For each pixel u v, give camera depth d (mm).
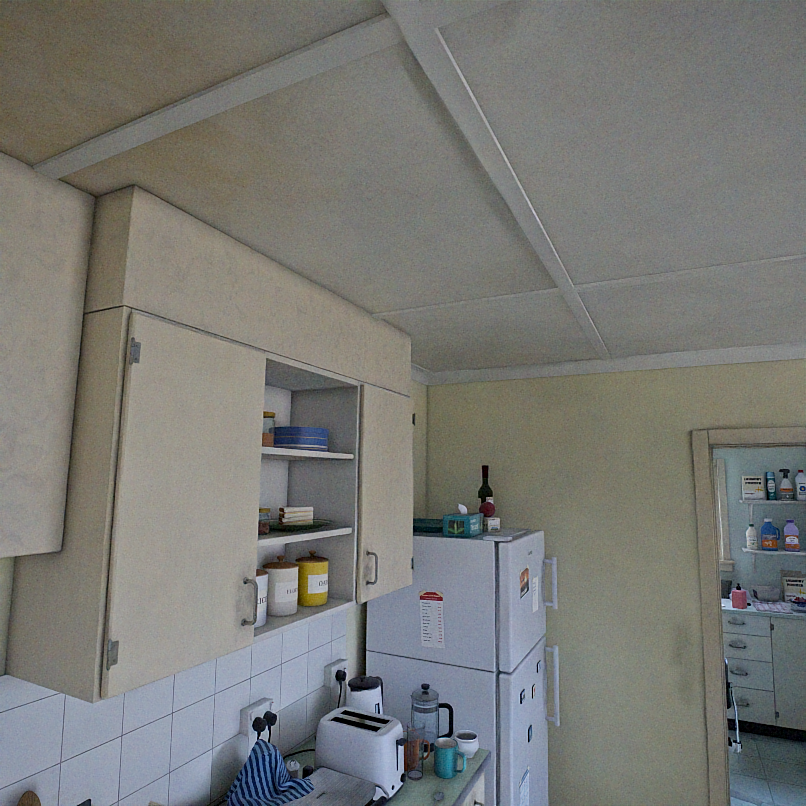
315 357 1628
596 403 2656
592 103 844
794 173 1021
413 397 2911
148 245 1115
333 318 1727
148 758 1358
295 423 1937
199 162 1017
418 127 910
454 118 871
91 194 1134
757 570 4432
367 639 2242
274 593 1537
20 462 981
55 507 1034
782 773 3346
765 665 3864
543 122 892
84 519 1025
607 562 2540
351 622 2254
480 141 930
